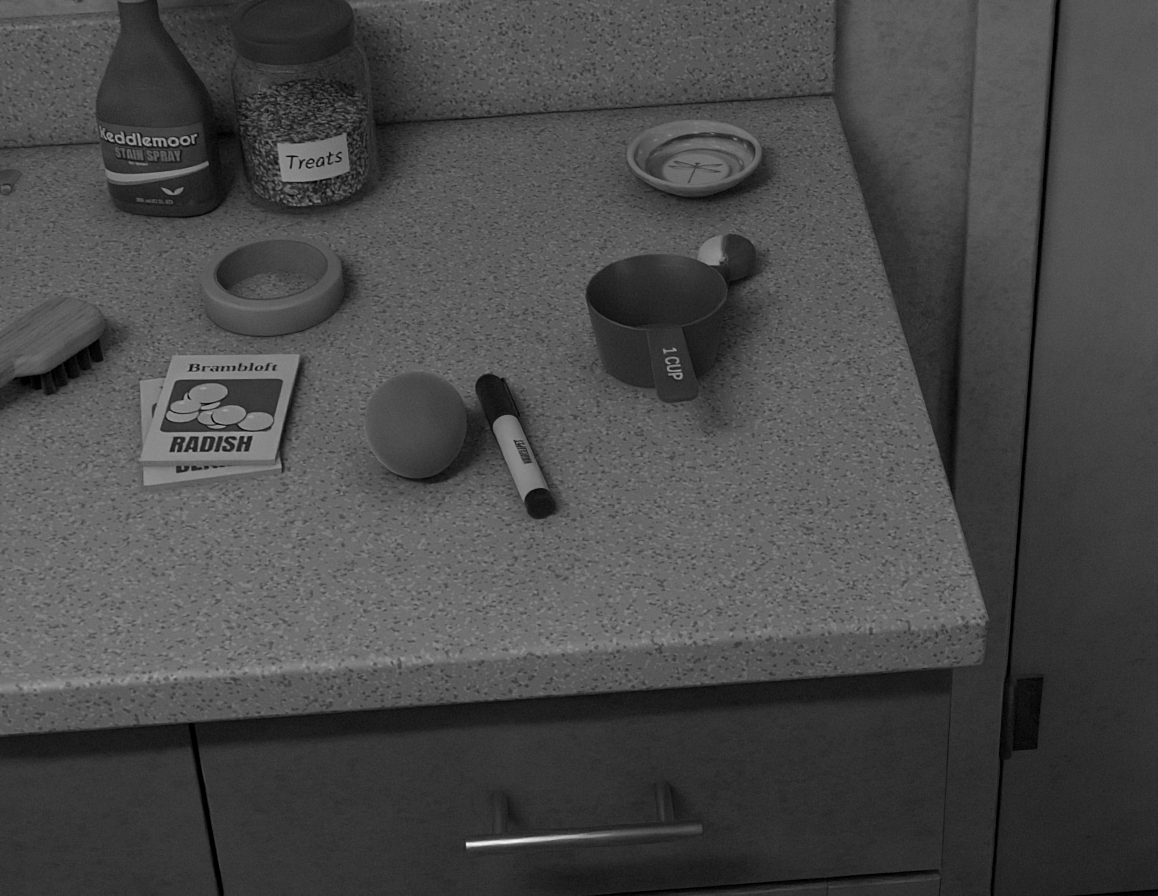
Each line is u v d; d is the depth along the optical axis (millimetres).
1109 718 2310
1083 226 2000
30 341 1599
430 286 1697
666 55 1864
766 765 1478
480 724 1446
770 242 1726
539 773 1471
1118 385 2093
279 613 1422
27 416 1591
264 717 1404
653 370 1518
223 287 1696
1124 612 2237
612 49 1858
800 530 1465
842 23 1881
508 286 1693
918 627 1396
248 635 1408
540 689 1404
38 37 1824
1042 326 2053
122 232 1771
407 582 1440
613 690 1408
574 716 1447
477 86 1869
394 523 1486
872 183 1963
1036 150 1937
